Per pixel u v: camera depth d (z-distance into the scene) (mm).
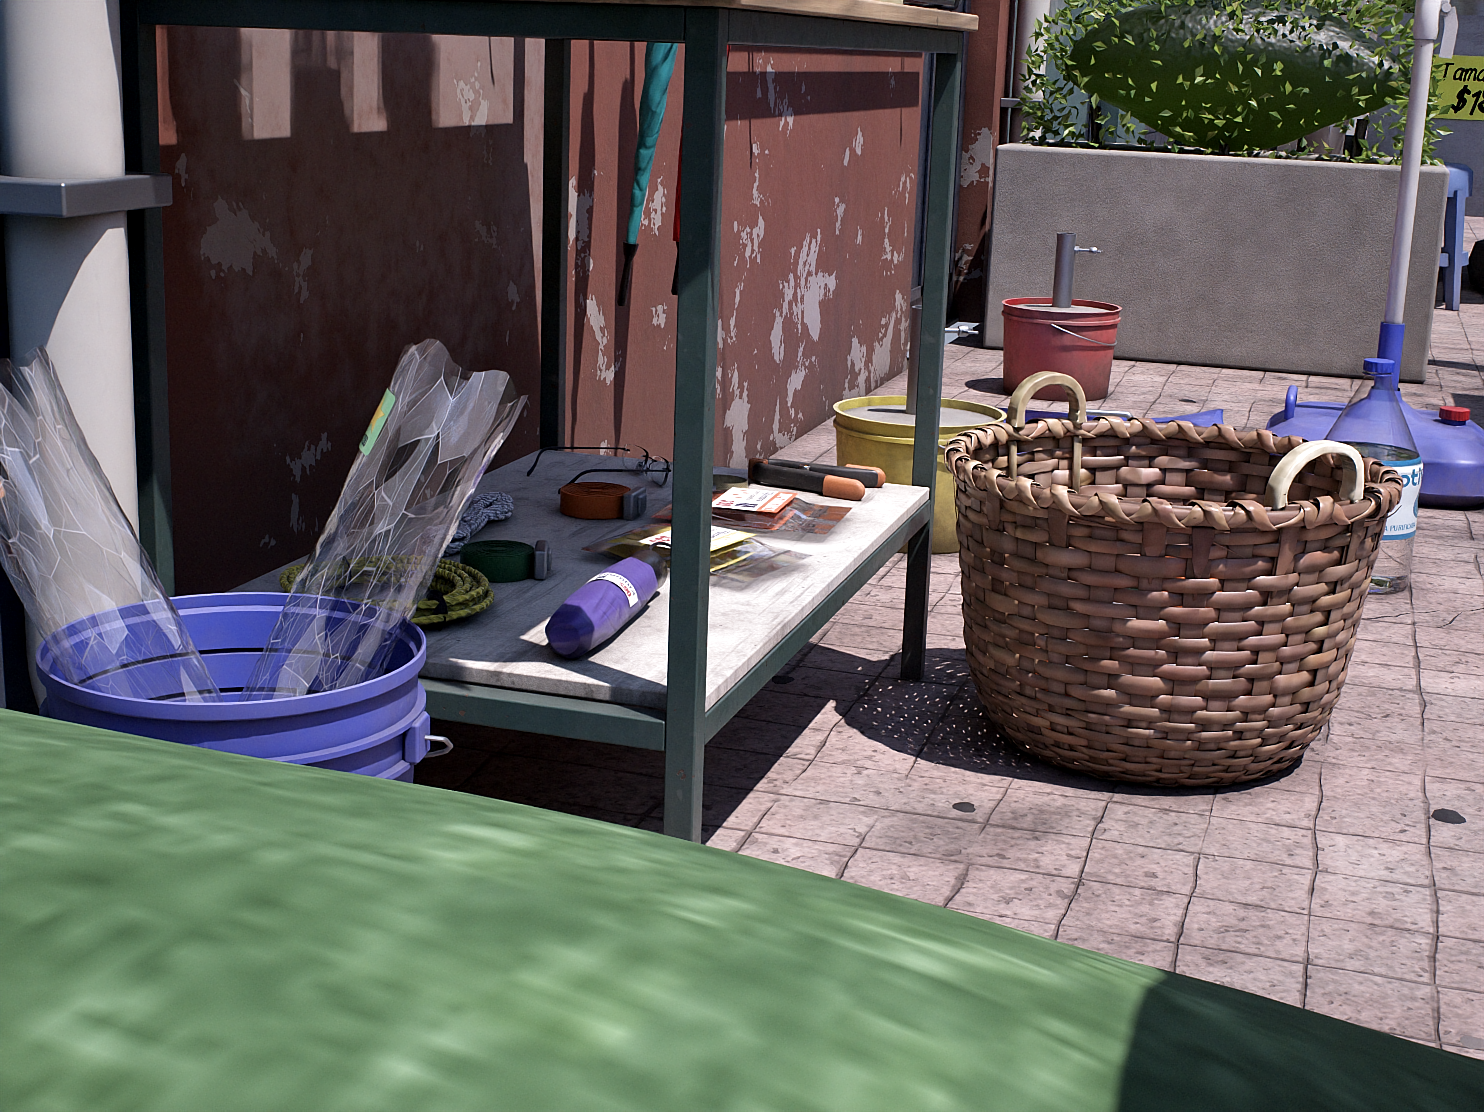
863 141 4111
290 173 1929
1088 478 2376
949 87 2228
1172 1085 418
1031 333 4377
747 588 1872
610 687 1578
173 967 373
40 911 388
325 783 515
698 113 1422
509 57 2388
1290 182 4818
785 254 3640
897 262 4539
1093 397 4417
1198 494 2367
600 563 1943
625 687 1575
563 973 394
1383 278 4804
